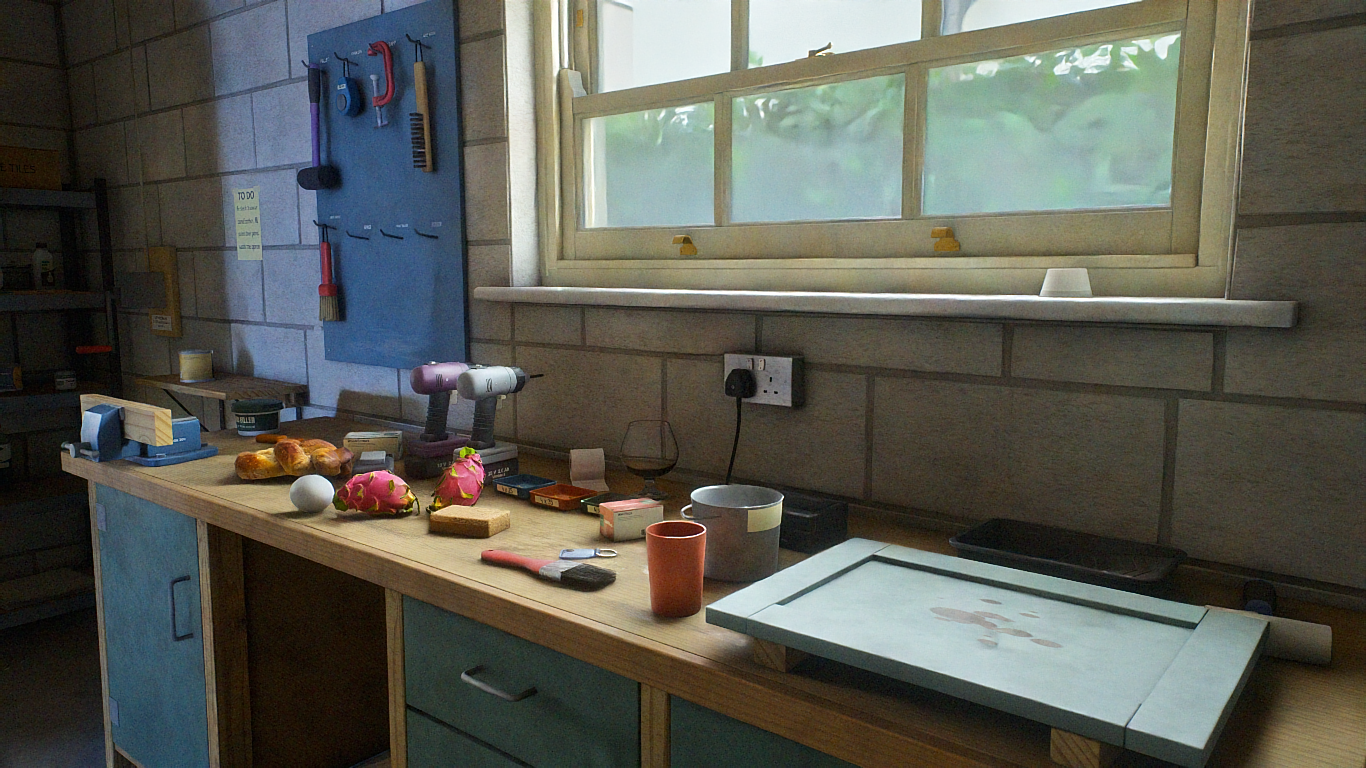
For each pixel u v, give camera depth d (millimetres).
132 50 3226
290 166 2669
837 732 893
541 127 2123
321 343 2650
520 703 1268
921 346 1495
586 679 1180
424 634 1398
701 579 1142
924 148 1596
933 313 1430
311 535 1493
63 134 3603
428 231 2261
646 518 1455
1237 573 1249
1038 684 842
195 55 2950
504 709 1292
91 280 3658
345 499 1559
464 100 2155
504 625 1202
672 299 1756
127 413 1955
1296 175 1165
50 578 3545
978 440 1450
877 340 1544
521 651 1257
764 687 946
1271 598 1132
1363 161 1124
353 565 1421
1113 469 1330
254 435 2349
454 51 2136
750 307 1645
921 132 1589
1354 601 1170
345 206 2477
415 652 1418
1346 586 1177
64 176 3614
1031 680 850
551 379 2058
